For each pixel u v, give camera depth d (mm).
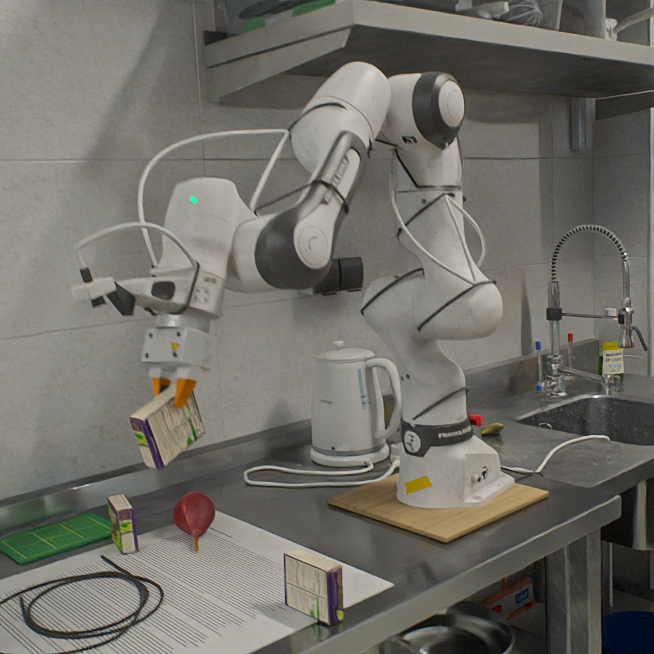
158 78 1615
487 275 2312
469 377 2247
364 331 2021
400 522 1372
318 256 1041
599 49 1772
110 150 1562
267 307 1826
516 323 2413
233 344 1774
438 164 1369
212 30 1656
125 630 1069
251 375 1810
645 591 2595
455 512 1403
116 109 1563
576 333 2618
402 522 1372
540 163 2434
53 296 1510
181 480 1670
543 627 2615
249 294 1791
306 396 1916
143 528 1434
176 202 1054
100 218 1558
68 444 1548
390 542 1318
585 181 2592
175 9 1628
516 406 2261
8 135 1438
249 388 1809
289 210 1043
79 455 1564
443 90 1264
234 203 1080
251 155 1769
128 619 1108
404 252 2092
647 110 2454
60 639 1066
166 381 1061
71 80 1503
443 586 1169
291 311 1870
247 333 1796
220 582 1206
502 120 2307
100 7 1529
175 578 1227
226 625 1079
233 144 1738
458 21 1478
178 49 1639
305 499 1534
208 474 1711
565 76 2020
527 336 2452
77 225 1530
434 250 1375
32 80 1458
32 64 1456
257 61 1516
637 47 1869
